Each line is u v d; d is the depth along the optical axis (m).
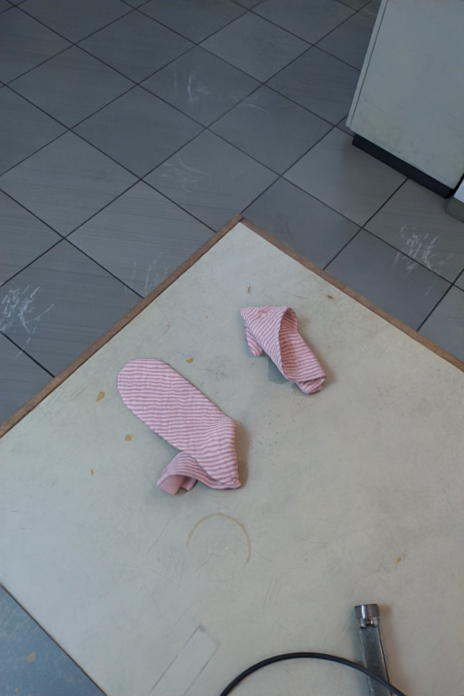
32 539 0.520
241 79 2.083
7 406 1.396
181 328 0.642
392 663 0.492
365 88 1.756
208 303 0.661
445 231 1.789
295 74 2.121
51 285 1.580
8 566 0.507
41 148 1.838
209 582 0.513
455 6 1.428
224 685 0.475
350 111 1.853
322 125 1.992
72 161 1.818
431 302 1.648
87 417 0.581
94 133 1.888
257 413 0.597
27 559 0.511
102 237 1.677
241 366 0.623
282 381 0.618
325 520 0.547
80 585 0.504
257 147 1.915
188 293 0.666
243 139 1.928
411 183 1.883
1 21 2.143
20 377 1.437
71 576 0.507
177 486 0.539
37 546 0.517
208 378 0.613
